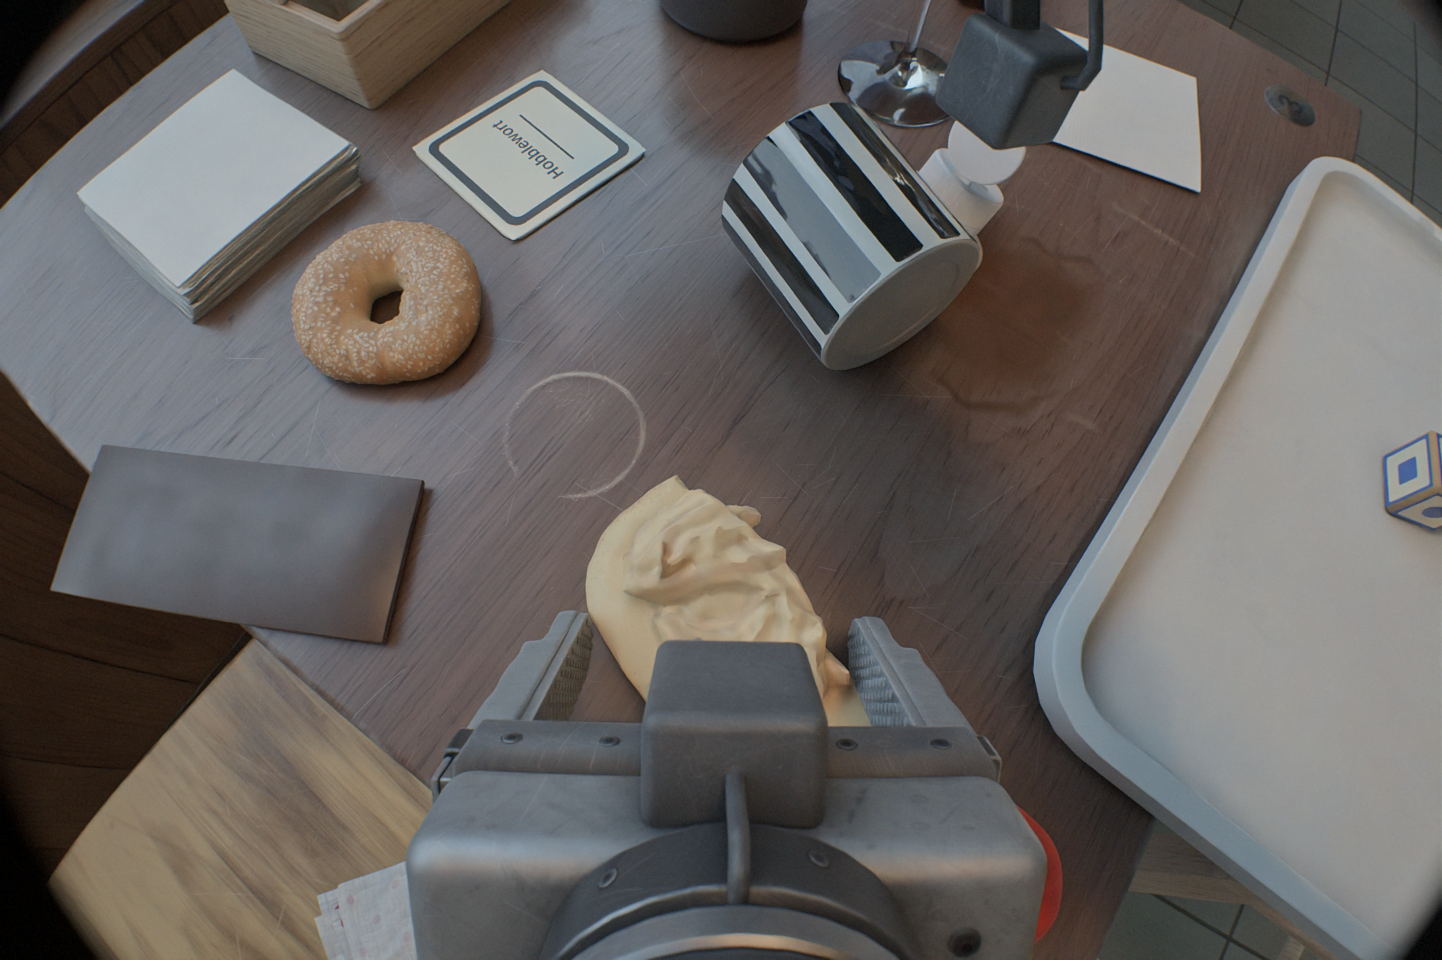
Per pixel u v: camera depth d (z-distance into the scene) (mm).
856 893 101
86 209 338
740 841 96
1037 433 339
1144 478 301
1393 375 356
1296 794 266
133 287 336
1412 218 389
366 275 323
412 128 388
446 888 110
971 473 328
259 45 396
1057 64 147
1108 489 330
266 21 368
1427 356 364
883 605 301
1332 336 362
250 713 513
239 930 452
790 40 438
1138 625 291
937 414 339
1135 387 354
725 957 82
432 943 111
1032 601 306
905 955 98
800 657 143
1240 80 466
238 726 508
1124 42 469
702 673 133
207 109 359
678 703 121
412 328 310
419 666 277
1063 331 363
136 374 317
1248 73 471
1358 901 249
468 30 419
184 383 317
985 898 114
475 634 284
